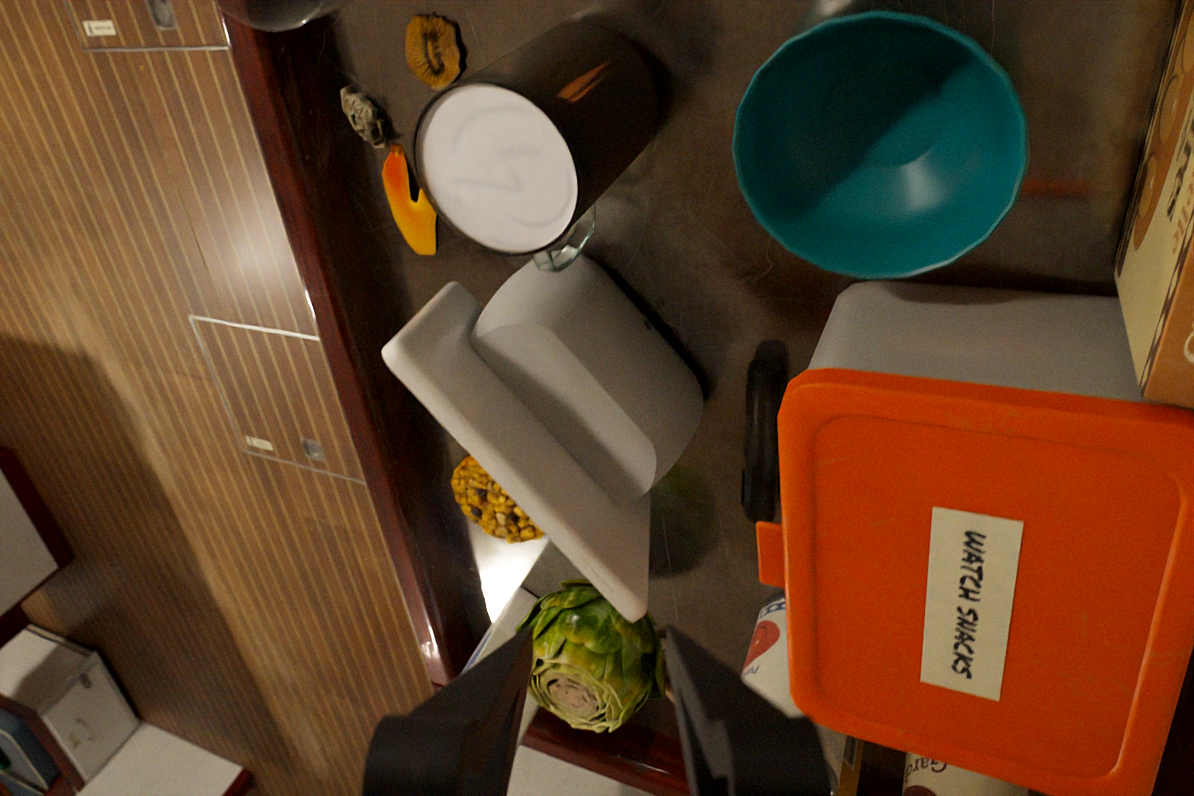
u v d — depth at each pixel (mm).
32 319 2712
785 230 397
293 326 2152
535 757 895
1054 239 396
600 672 549
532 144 357
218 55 1802
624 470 470
